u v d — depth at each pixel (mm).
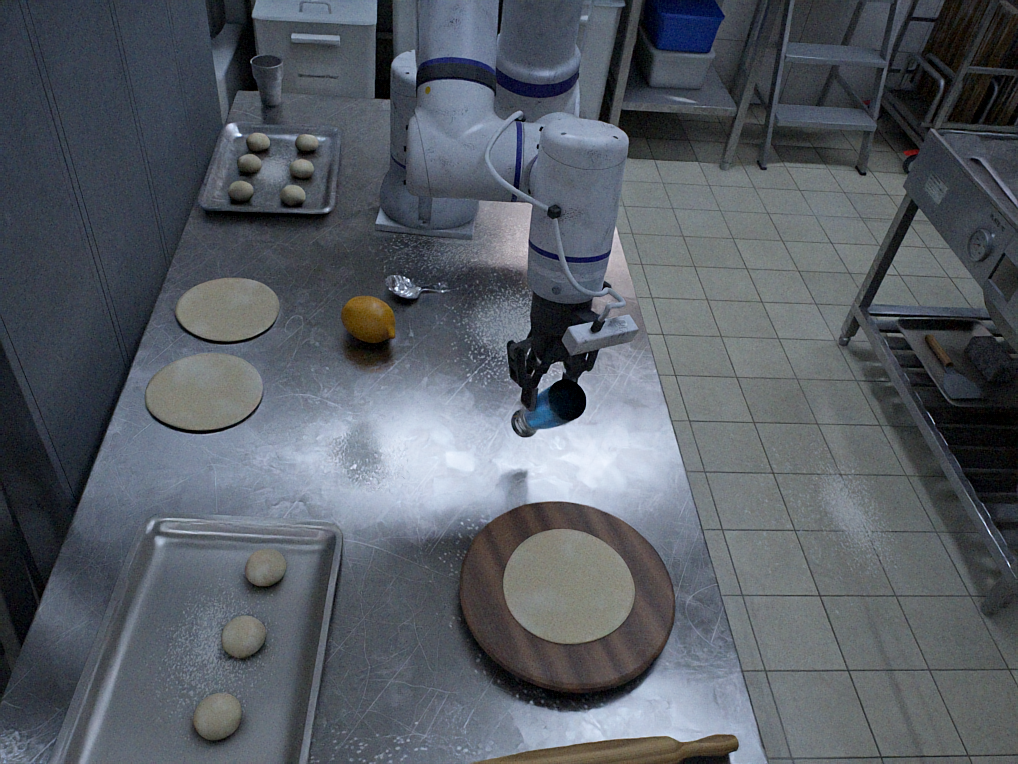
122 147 1374
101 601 1009
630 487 1213
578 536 1097
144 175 1488
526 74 1413
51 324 1123
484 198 1064
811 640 2000
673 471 1243
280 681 953
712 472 2367
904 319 2639
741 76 4082
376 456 1213
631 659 978
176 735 900
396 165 1582
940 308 2749
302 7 2811
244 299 1437
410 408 1290
